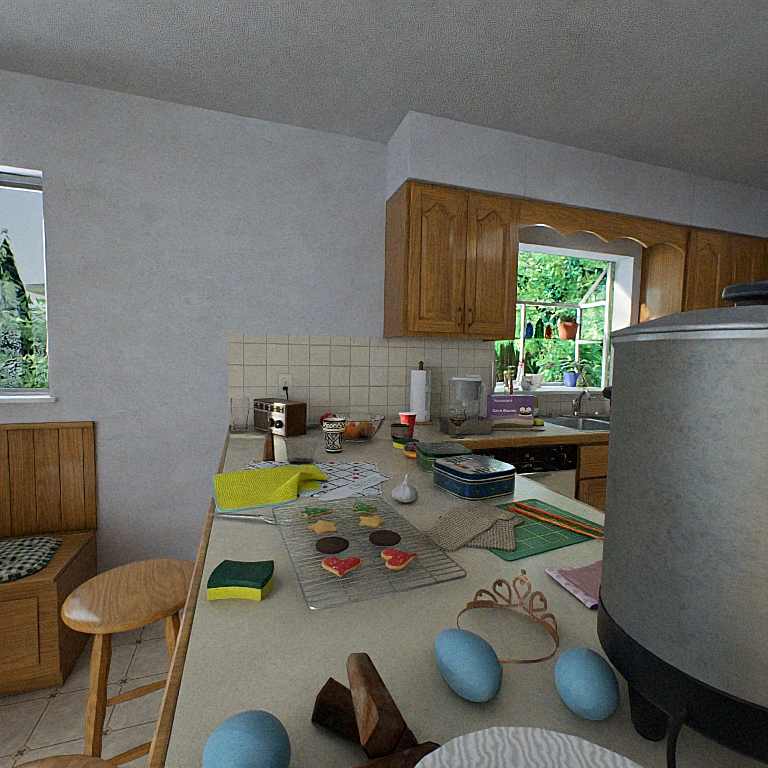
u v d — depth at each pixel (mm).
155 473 1979
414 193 1961
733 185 2629
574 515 939
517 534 831
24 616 1473
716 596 324
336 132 2126
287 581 649
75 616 992
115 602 1055
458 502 1018
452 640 440
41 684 1533
